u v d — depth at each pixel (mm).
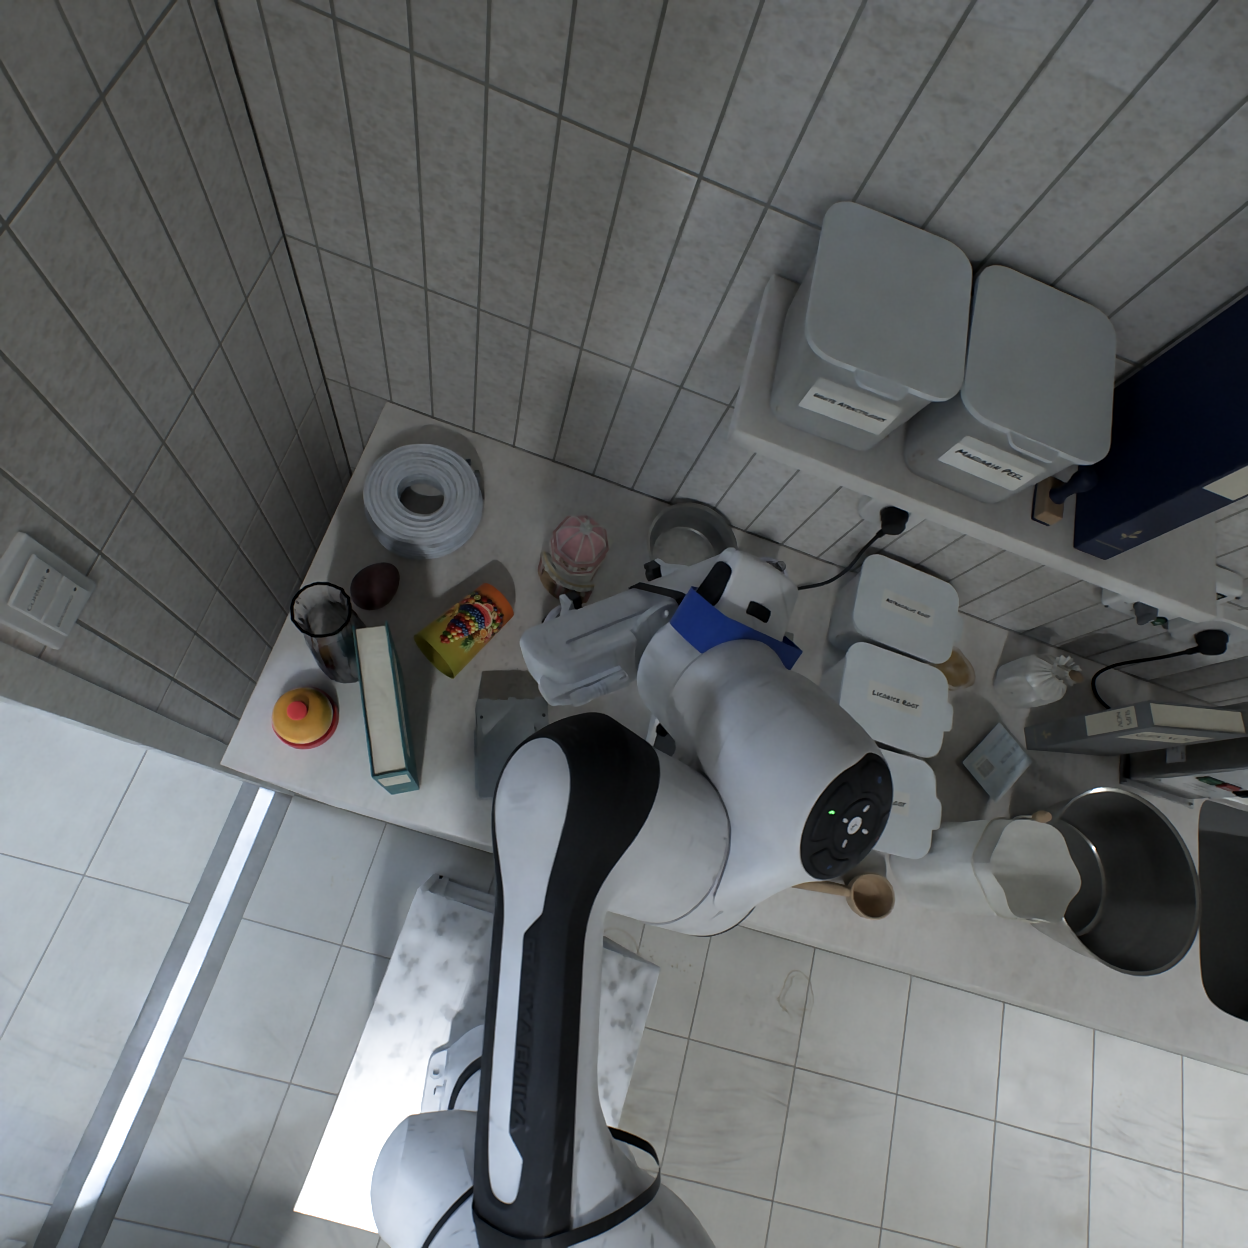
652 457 1053
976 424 640
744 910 403
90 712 760
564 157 653
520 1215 292
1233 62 465
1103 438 580
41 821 1603
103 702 779
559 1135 298
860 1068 1829
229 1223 1476
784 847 355
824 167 597
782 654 462
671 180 645
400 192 738
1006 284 607
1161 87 488
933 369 561
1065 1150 1882
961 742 1150
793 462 659
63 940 1551
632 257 734
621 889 348
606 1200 299
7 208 482
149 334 662
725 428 946
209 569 929
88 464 638
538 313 844
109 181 559
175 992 1564
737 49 535
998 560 1051
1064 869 895
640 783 350
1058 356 596
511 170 679
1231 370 574
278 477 1047
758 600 459
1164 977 1110
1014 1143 1859
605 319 824
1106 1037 1994
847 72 529
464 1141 632
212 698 1073
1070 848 1135
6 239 489
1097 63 485
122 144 560
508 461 1118
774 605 468
